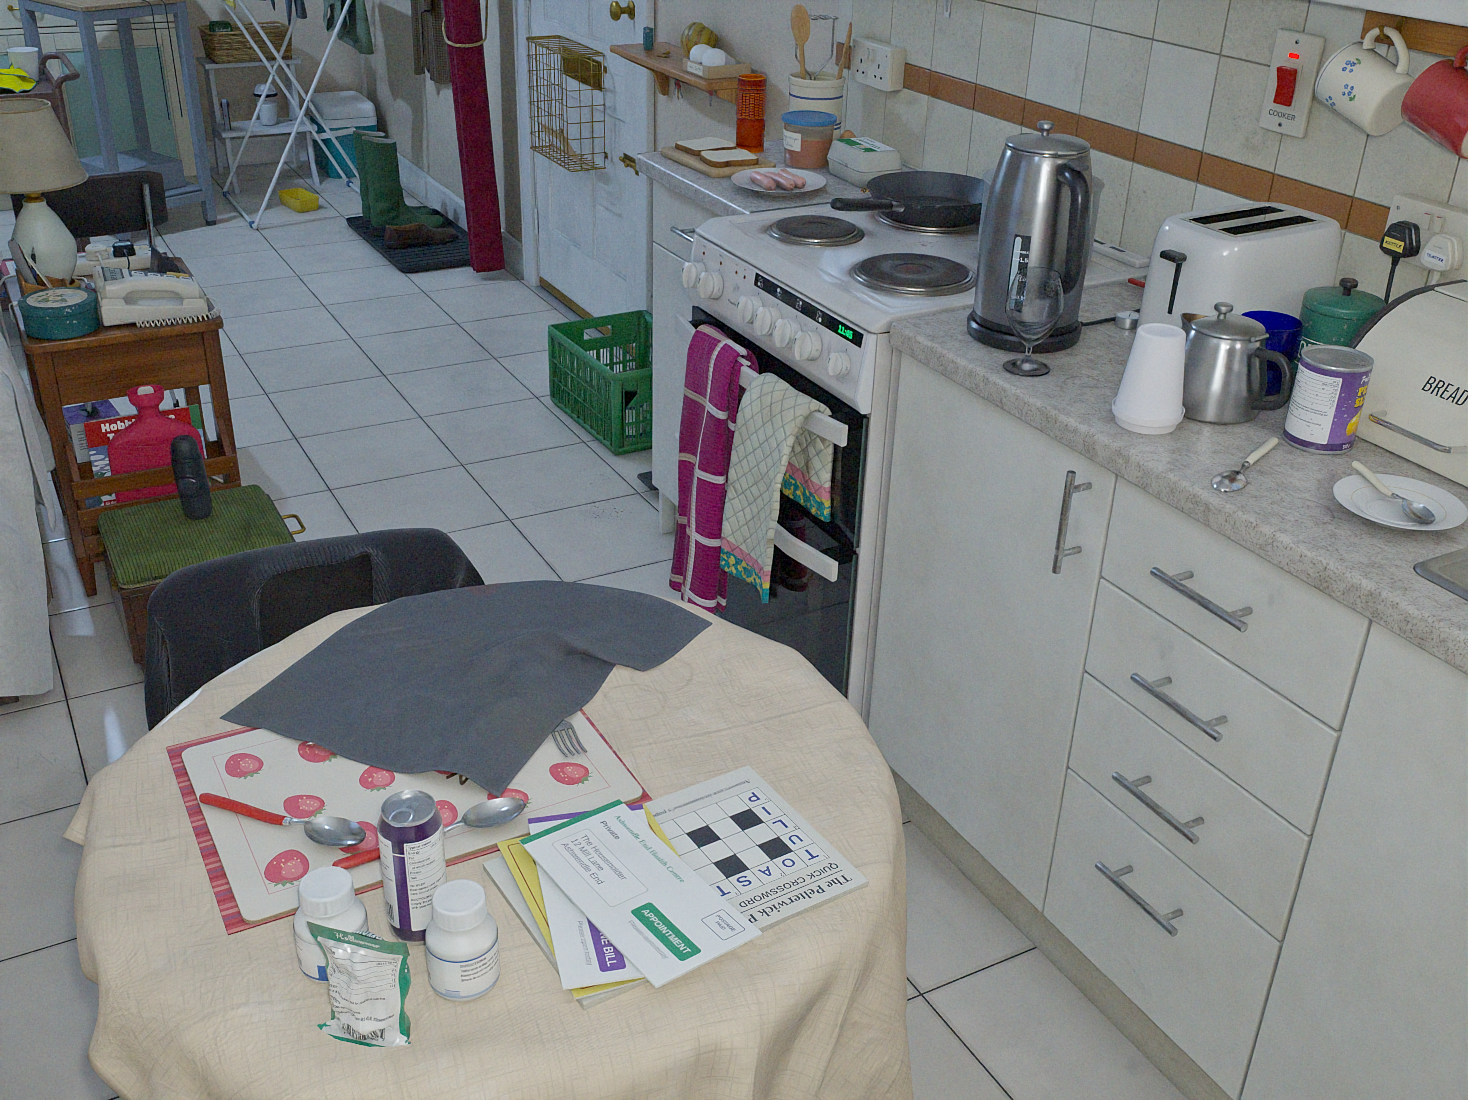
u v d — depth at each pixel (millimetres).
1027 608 2092
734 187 2891
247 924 1254
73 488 3008
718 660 1636
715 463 2578
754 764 1478
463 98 4944
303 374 4424
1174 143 2425
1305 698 1663
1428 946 1582
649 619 1704
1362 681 1587
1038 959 2323
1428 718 1521
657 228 3189
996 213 2056
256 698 1556
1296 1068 1801
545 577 3365
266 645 1852
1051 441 1968
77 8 5119
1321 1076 1766
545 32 4704
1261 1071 1858
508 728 1474
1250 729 1750
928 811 2556
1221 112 2318
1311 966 1742
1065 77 2614
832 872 1326
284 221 5859
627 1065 1138
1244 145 2291
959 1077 2109
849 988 1278
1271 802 1745
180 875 1309
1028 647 2110
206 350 3116
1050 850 2167
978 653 2226
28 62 4527
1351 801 1635
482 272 5350
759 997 1196
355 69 6705
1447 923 1554
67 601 3213
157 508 3010
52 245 3134
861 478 2341
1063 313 2092
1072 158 1999
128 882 1292
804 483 2459
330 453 3929
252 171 6538
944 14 2873
